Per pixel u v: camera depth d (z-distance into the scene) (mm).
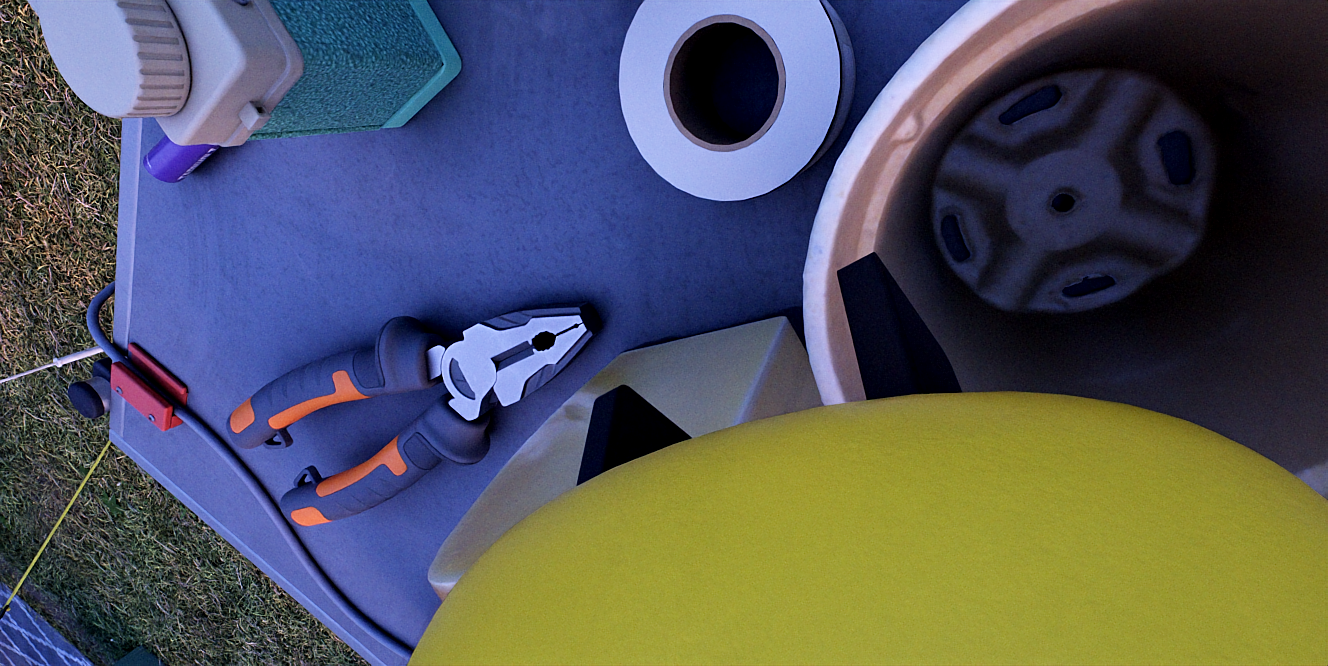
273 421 249
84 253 1380
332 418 277
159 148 231
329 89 158
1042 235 145
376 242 228
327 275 244
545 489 118
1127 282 144
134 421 345
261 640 1770
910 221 131
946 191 151
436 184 208
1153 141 133
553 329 198
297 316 260
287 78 138
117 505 1793
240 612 1754
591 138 181
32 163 1323
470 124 195
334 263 240
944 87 85
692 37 133
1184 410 110
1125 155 135
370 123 190
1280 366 102
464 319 226
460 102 193
